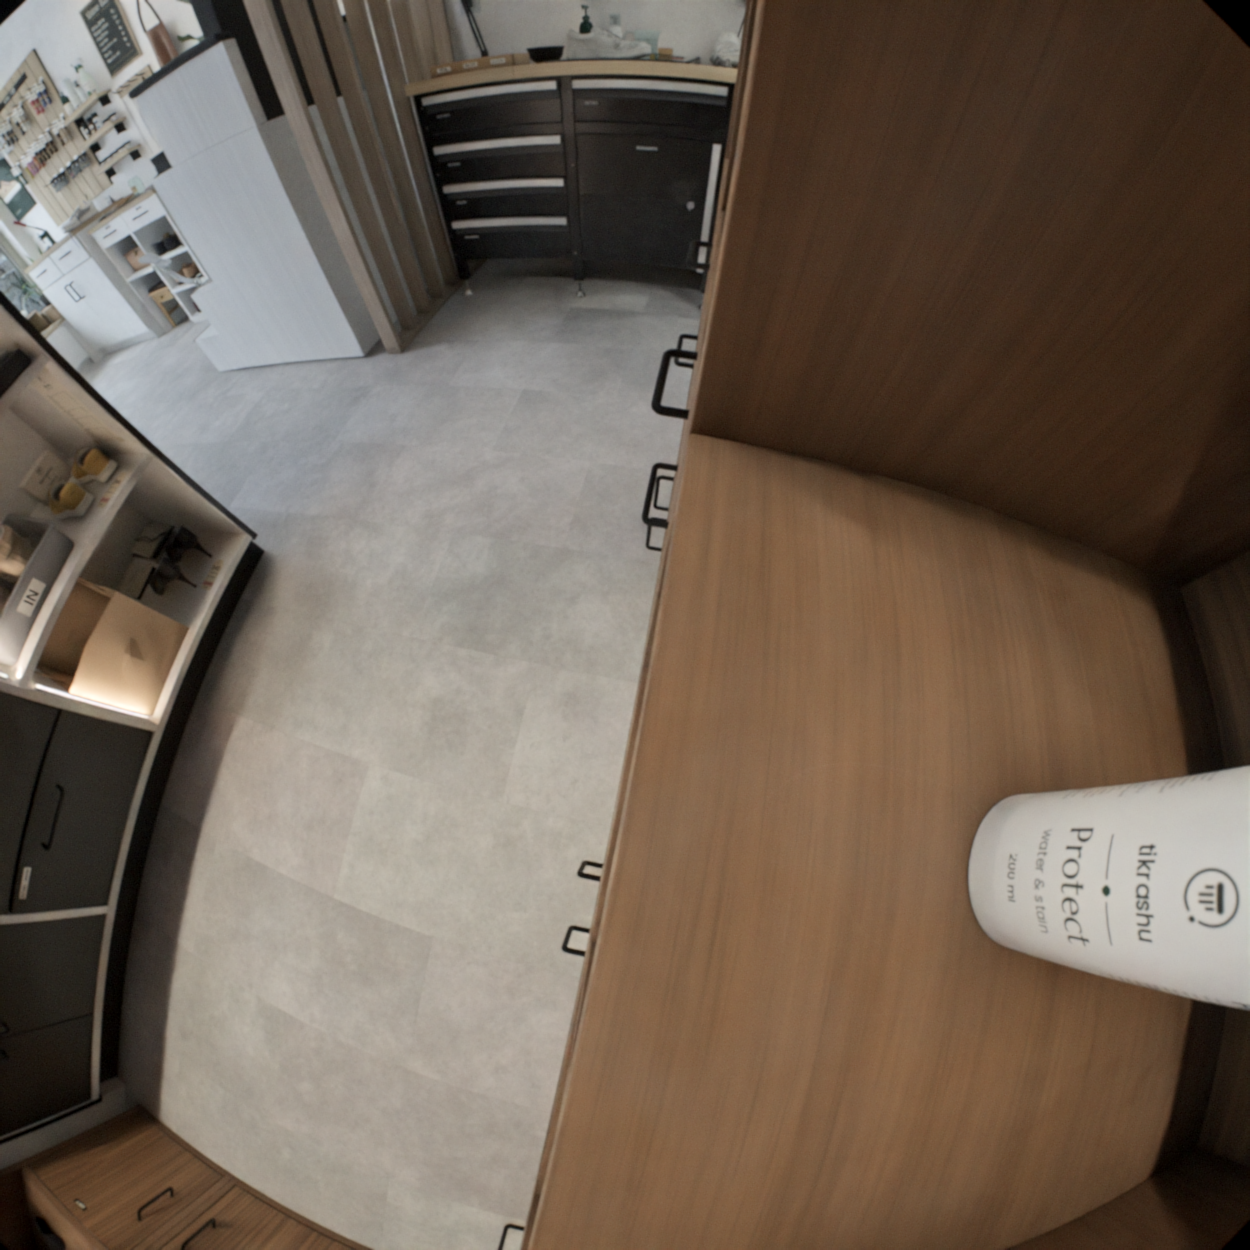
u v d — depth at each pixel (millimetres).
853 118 57
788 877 105
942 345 104
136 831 644
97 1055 372
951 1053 80
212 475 1128
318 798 755
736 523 151
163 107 392
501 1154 492
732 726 122
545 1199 67
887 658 131
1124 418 93
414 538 1001
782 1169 70
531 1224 221
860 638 133
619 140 903
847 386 130
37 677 487
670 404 1195
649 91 750
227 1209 292
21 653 398
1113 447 105
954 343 102
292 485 1088
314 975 614
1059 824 78
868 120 56
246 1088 487
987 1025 82
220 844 699
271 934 637
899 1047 83
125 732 599
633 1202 67
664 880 106
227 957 604
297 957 624
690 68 663
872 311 103
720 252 109
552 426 1153
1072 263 64
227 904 650
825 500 156
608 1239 61
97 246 1059
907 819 110
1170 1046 61
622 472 1082
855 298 101
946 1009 86
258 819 728
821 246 90
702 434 169
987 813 109
